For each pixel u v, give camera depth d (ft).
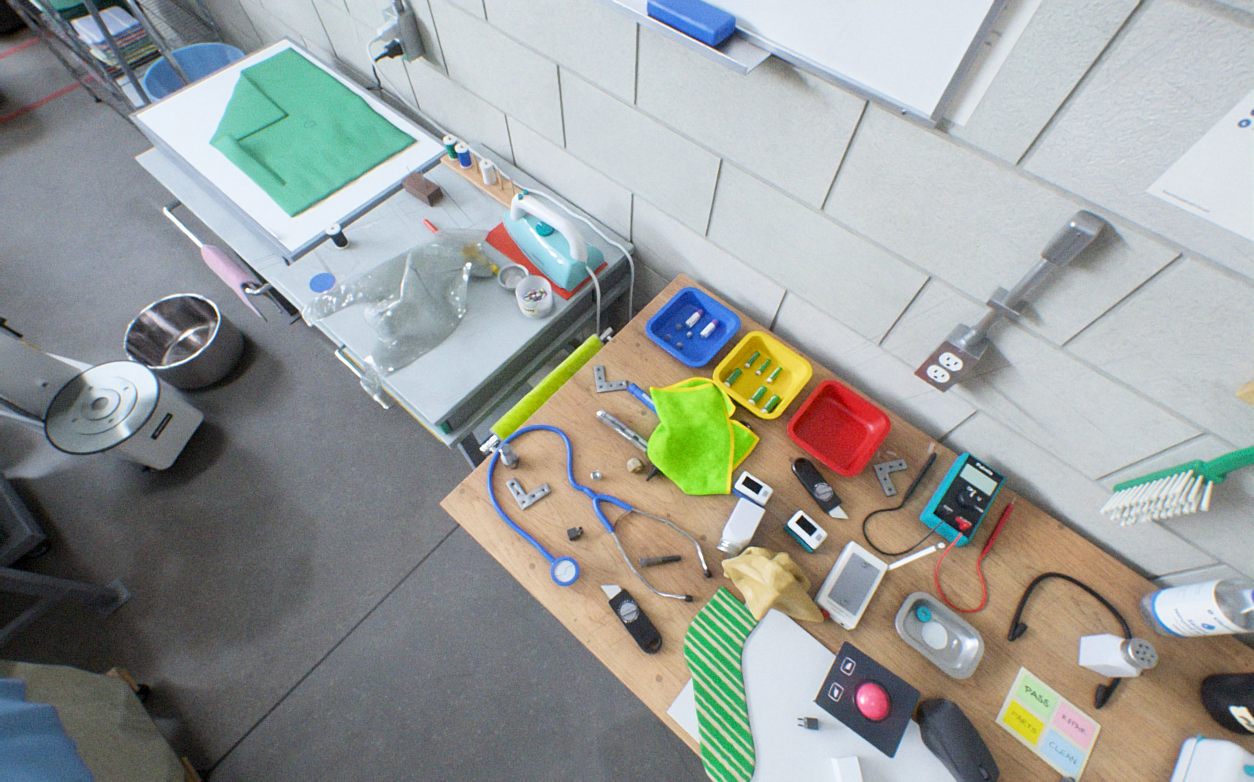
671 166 3.538
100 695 4.578
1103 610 3.035
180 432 6.295
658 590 3.063
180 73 5.642
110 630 5.668
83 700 4.364
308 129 4.934
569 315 4.329
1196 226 1.977
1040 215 2.293
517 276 4.196
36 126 9.110
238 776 5.116
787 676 2.865
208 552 6.030
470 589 5.878
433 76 4.707
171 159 5.107
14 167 8.676
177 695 5.409
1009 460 3.326
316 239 4.364
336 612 5.764
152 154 5.301
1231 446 2.426
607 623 2.984
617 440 3.467
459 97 4.660
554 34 3.433
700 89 2.990
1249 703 2.616
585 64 3.431
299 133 4.910
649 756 5.213
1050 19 1.861
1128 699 2.841
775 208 3.205
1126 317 2.340
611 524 3.227
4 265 7.795
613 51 3.212
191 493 6.327
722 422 3.444
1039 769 2.700
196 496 6.311
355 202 4.550
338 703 5.389
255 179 4.651
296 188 4.592
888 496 3.318
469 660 5.570
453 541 6.105
